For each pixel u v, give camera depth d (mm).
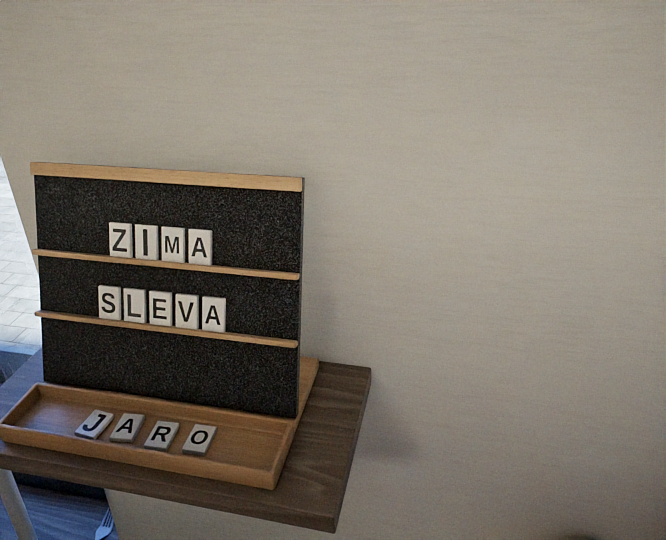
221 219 567
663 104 468
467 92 500
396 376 658
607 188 508
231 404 594
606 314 562
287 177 539
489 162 523
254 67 536
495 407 644
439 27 482
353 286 618
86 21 557
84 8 551
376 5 487
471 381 636
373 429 704
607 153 495
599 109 481
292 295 560
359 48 505
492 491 701
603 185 508
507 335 599
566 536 704
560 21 459
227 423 588
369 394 680
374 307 623
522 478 680
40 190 612
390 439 704
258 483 526
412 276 595
